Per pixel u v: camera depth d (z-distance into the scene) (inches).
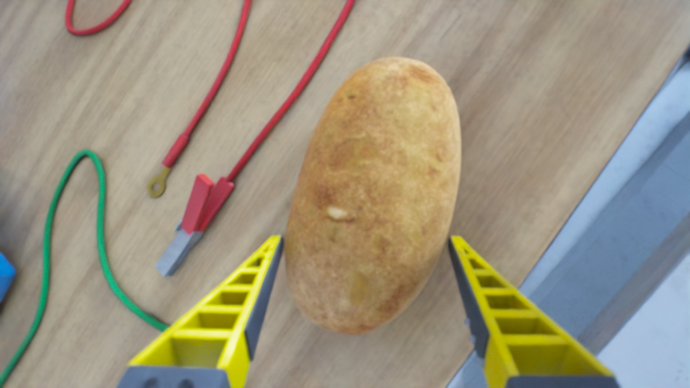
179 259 9.22
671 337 7.75
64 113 11.36
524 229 7.30
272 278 6.04
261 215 8.95
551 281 27.08
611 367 7.98
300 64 9.23
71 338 10.08
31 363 10.37
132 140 10.42
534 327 4.83
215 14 10.22
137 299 9.63
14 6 12.89
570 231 29.29
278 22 9.59
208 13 10.29
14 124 11.97
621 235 24.88
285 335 8.37
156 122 10.26
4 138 12.02
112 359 9.60
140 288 9.65
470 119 7.89
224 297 5.44
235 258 8.99
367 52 8.77
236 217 9.14
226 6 10.15
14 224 11.32
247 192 9.15
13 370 10.53
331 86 8.91
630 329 7.98
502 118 7.71
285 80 9.29
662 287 7.92
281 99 9.25
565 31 7.59
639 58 7.14
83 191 10.68
